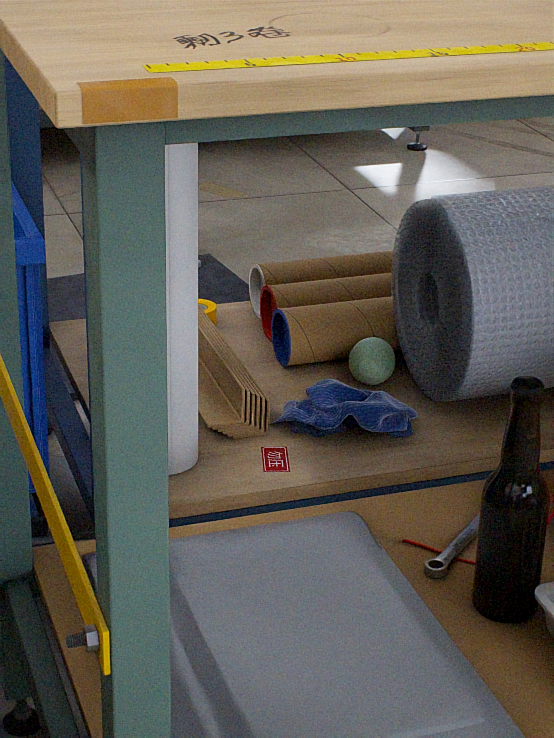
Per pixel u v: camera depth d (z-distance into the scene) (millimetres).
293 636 1279
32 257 1480
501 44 768
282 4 849
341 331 1887
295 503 1637
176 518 1596
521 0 876
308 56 733
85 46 743
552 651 1294
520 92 739
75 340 1969
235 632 1282
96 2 842
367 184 3121
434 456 1698
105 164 708
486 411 1805
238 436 1725
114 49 738
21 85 1843
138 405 769
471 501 1527
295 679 1224
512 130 3522
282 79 695
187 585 1347
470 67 725
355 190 3081
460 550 1431
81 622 1317
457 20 820
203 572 1368
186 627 1287
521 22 819
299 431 1742
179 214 1517
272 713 1183
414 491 1543
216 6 840
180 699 1197
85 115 671
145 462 785
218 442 1716
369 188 3096
